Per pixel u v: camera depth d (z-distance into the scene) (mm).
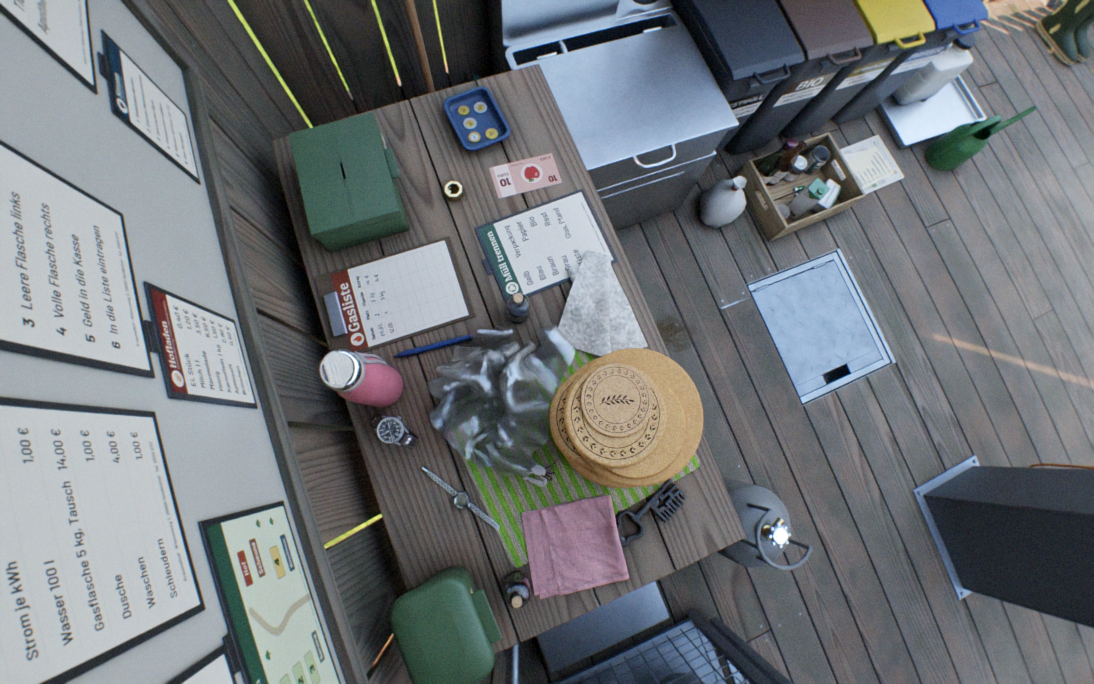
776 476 1734
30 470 251
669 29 1430
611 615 1517
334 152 827
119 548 293
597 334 869
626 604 1528
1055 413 1886
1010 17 2374
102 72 448
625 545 799
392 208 814
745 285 1885
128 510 312
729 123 1374
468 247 899
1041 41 2360
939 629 1662
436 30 1388
